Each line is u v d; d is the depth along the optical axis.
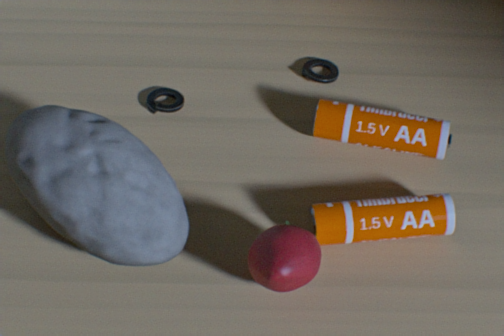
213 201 0.442
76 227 0.403
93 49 0.498
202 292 0.413
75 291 0.411
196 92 0.482
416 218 0.425
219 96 0.481
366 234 0.424
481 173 0.459
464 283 0.421
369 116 0.457
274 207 0.442
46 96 0.477
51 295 0.409
